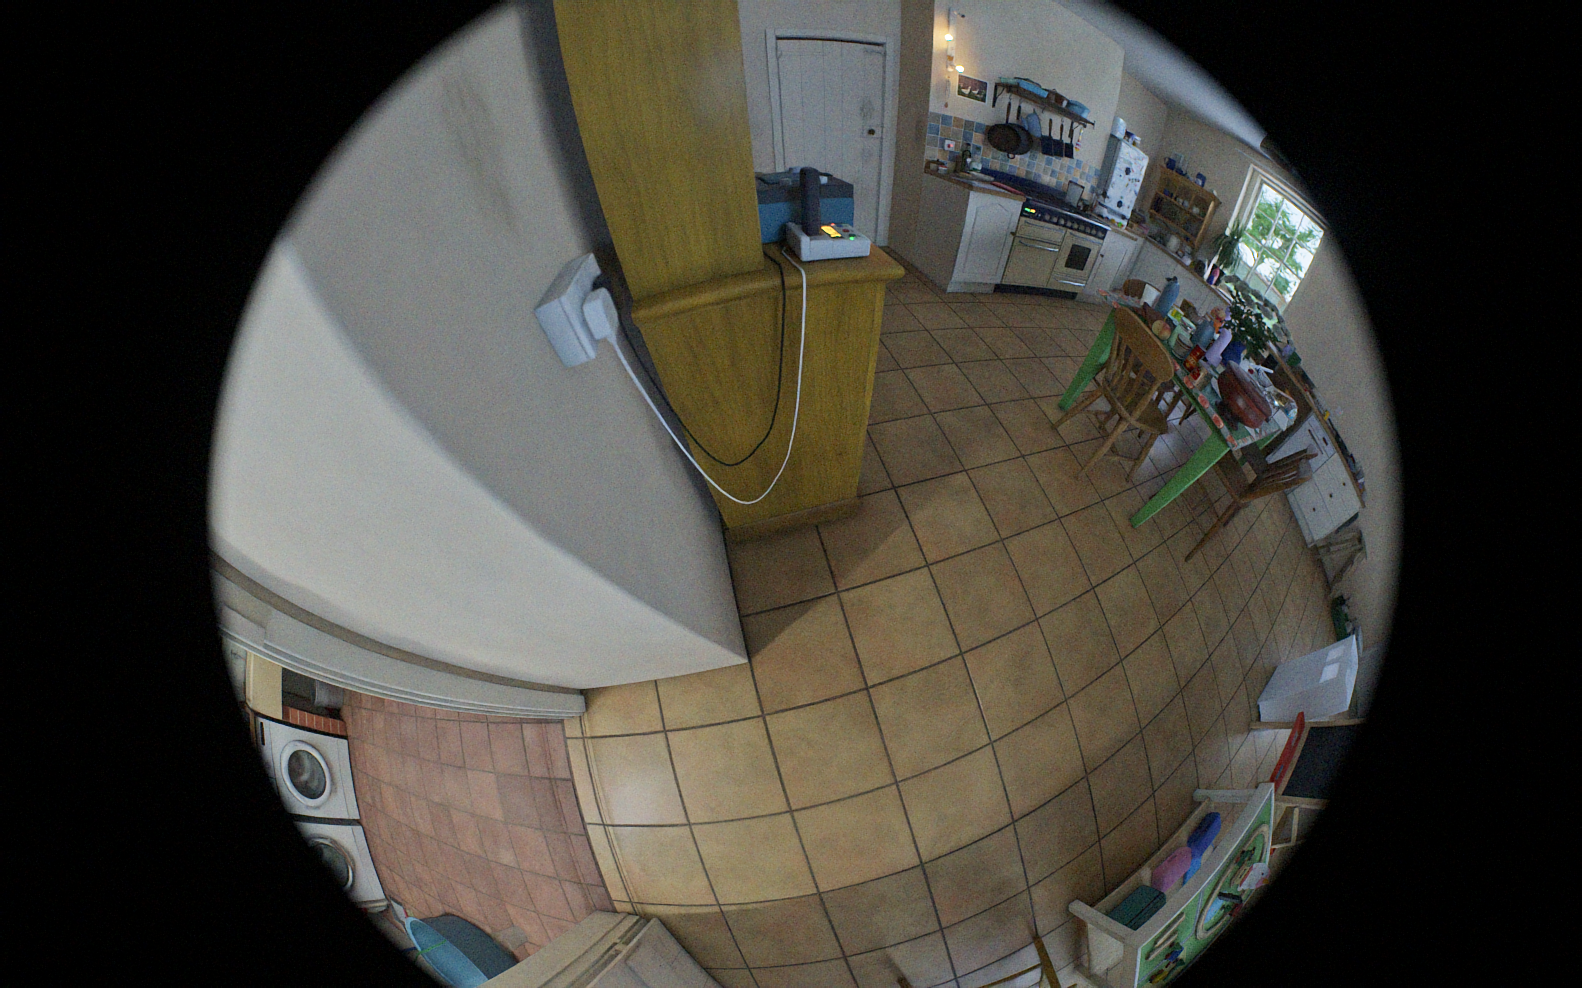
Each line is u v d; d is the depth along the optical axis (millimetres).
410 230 75
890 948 551
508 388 218
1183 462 1469
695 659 862
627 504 463
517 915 461
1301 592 853
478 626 367
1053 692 988
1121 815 672
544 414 276
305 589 135
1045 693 991
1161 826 571
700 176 353
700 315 547
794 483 1089
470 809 708
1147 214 1999
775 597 1221
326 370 54
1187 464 902
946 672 1067
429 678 428
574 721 988
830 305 596
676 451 862
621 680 982
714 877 731
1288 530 1127
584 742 954
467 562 237
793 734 995
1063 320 2168
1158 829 569
